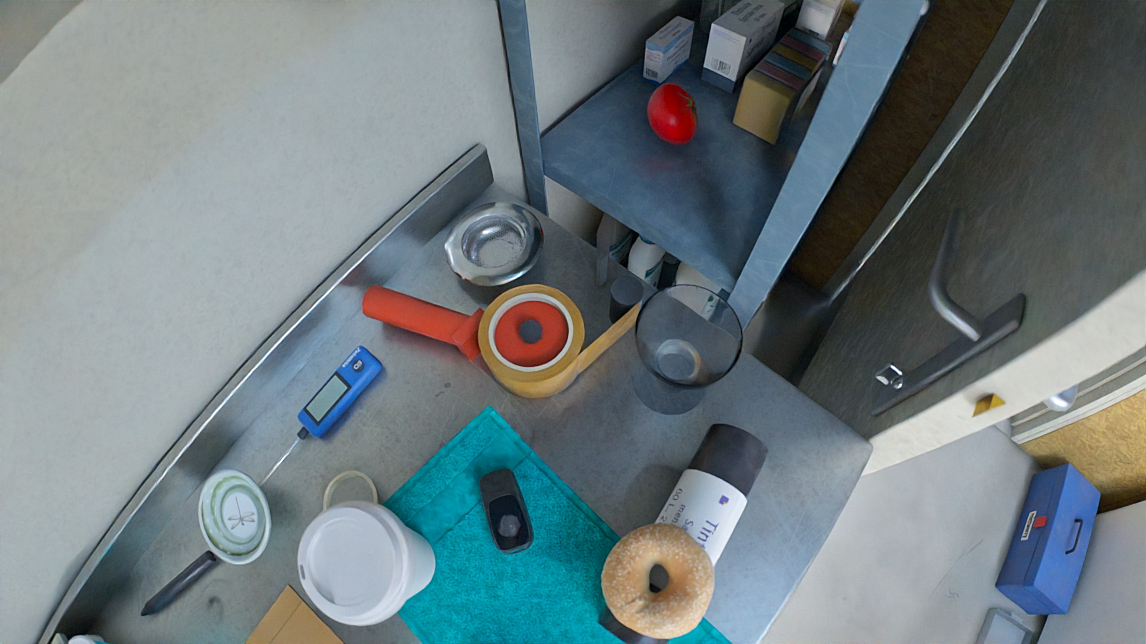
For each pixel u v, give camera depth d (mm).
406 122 454
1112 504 983
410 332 519
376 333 520
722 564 408
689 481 396
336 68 352
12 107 157
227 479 425
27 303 225
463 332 466
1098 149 234
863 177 1076
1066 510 963
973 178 572
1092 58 273
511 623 390
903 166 969
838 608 1087
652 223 567
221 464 460
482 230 561
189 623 384
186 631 380
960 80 727
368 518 312
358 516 313
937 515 1163
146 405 364
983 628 992
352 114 396
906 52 735
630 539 353
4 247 193
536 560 414
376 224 507
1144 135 167
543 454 459
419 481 447
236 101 298
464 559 416
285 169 372
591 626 387
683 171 601
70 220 232
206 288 367
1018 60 561
